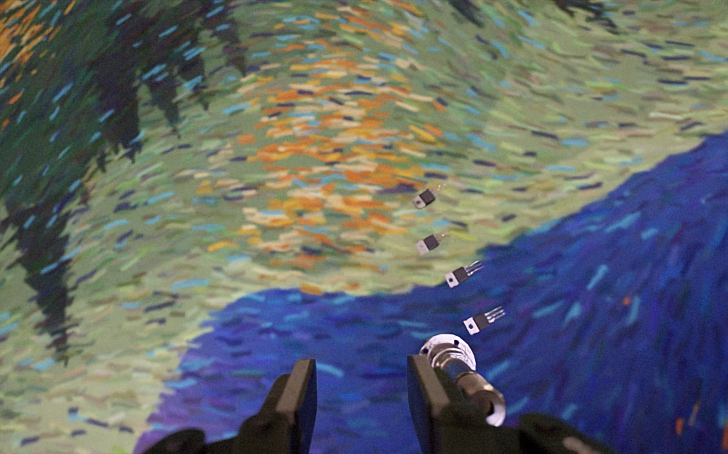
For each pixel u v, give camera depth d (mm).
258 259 262
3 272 283
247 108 299
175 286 263
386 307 242
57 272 278
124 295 266
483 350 227
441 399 93
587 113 263
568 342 223
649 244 234
